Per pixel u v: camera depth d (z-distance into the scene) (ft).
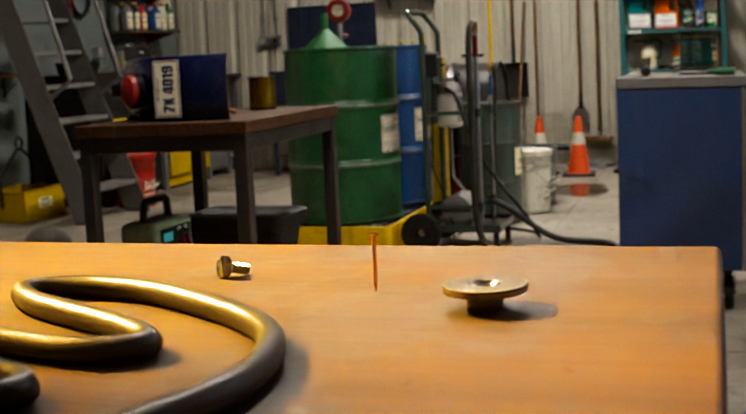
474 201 17.336
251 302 1.175
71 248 1.580
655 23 29.024
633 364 0.877
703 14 28.488
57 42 22.754
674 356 0.892
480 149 17.822
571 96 30.569
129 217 24.086
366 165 18.200
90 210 11.705
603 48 30.118
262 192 27.526
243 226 11.203
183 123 11.203
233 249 1.512
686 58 14.357
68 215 24.886
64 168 23.138
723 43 28.079
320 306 1.142
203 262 1.423
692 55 14.289
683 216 13.084
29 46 23.002
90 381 0.898
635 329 0.985
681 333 0.962
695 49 14.259
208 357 0.961
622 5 28.709
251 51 33.141
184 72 11.365
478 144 17.807
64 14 25.017
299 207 13.500
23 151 24.788
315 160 18.264
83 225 23.171
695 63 14.284
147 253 1.510
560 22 30.377
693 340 0.937
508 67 30.760
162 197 12.431
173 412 0.751
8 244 1.642
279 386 0.866
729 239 12.958
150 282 1.177
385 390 0.844
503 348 0.947
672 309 1.051
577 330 0.994
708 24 28.704
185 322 1.095
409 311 1.101
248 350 0.979
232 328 1.063
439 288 1.202
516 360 0.908
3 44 25.319
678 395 0.791
